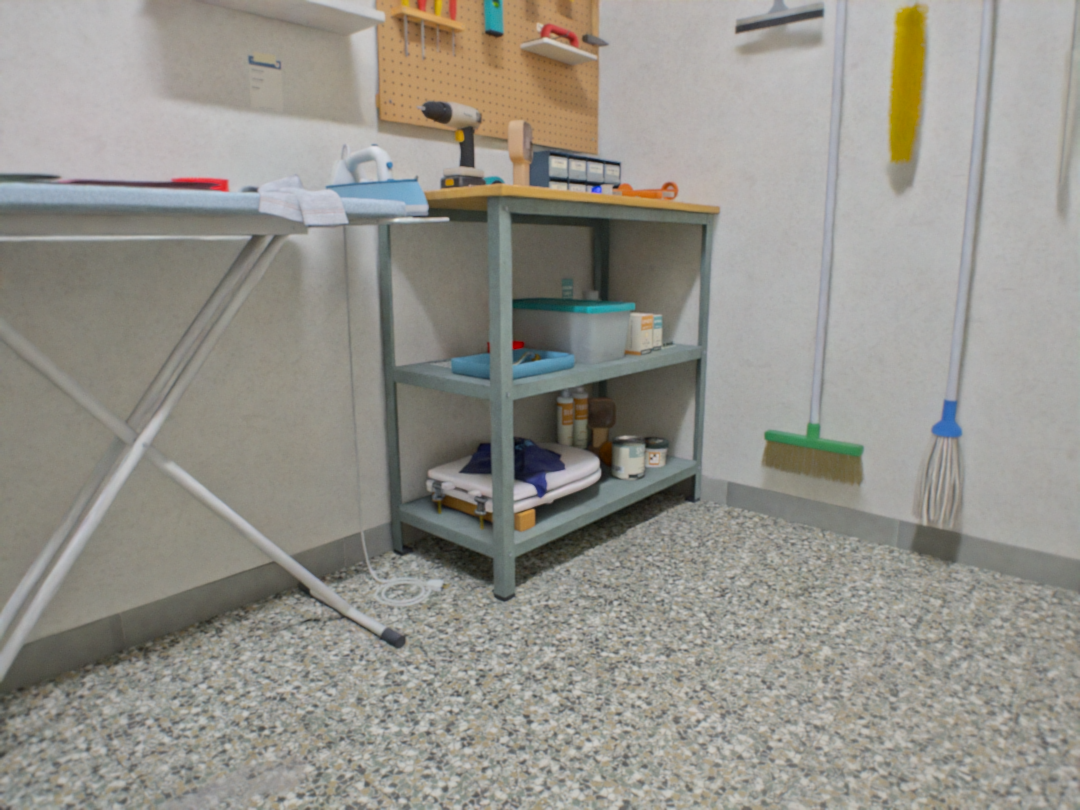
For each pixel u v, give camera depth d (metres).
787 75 1.893
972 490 1.751
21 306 1.191
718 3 1.986
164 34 1.300
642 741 1.144
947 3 1.613
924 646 1.409
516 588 1.679
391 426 1.793
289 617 1.537
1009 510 1.701
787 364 2.028
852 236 1.851
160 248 1.355
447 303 1.931
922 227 1.735
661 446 2.169
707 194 2.108
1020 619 1.503
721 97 2.028
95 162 1.246
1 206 0.828
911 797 1.007
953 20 1.611
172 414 1.417
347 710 1.221
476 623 1.519
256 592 1.606
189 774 1.056
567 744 1.138
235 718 1.193
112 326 1.309
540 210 1.525
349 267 1.684
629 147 2.261
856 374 1.902
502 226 1.442
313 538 1.710
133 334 1.339
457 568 1.785
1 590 1.221
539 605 1.597
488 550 1.623
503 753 1.117
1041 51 1.507
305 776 1.059
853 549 1.886
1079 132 1.487
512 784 1.049
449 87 1.804
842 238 1.869
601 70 2.283
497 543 1.594
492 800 1.017
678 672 1.336
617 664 1.365
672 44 2.102
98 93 1.232
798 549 1.890
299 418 1.638
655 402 2.351
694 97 2.084
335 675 1.324
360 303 1.721
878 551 1.871
